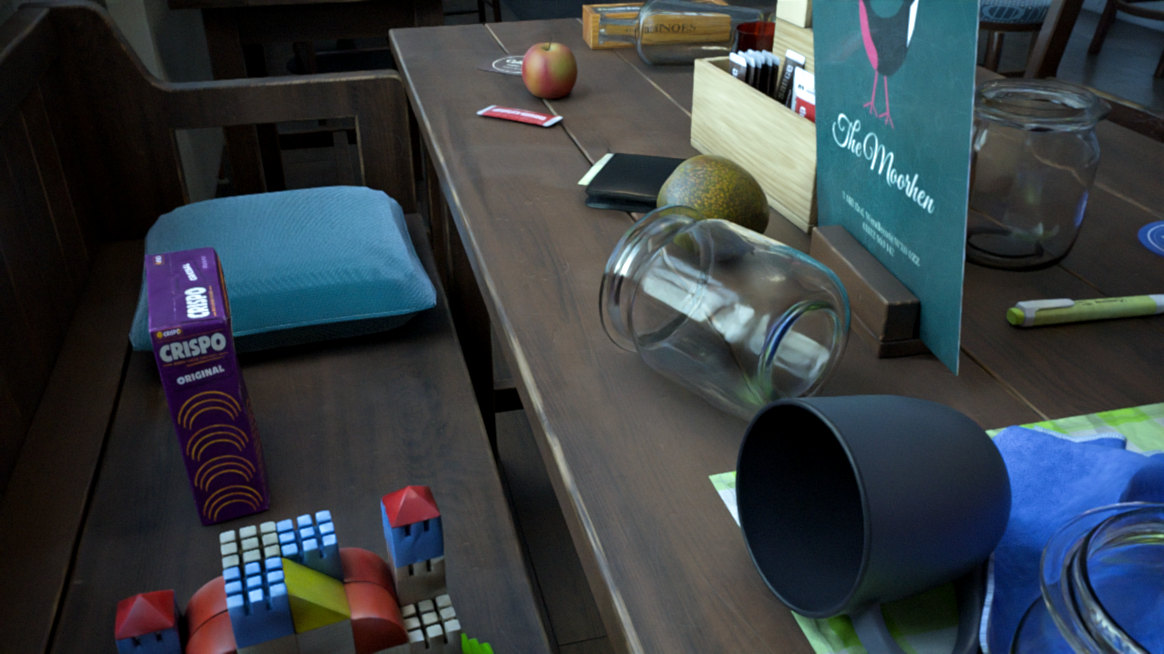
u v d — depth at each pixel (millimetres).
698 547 475
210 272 913
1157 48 4303
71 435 1053
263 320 1139
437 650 677
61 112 1358
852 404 414
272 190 2882
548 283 720
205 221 1280
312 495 964
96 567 879
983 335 651
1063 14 1492
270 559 631
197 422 872
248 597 616
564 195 868
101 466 1008
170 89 1407
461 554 891
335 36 1983
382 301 1172
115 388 1133
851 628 429
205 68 2654
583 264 747
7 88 1097
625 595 448
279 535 659
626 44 1323
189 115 1429
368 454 1021
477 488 972
